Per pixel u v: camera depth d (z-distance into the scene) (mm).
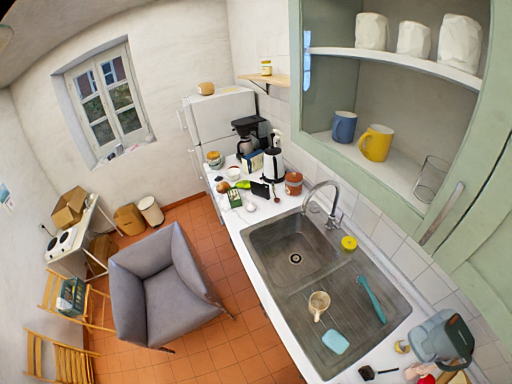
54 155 1144
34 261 764
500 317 144
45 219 1070
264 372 1131
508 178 128
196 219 2337
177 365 1115
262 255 1092
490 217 167
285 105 1137
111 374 888
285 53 883
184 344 1262
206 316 1112
